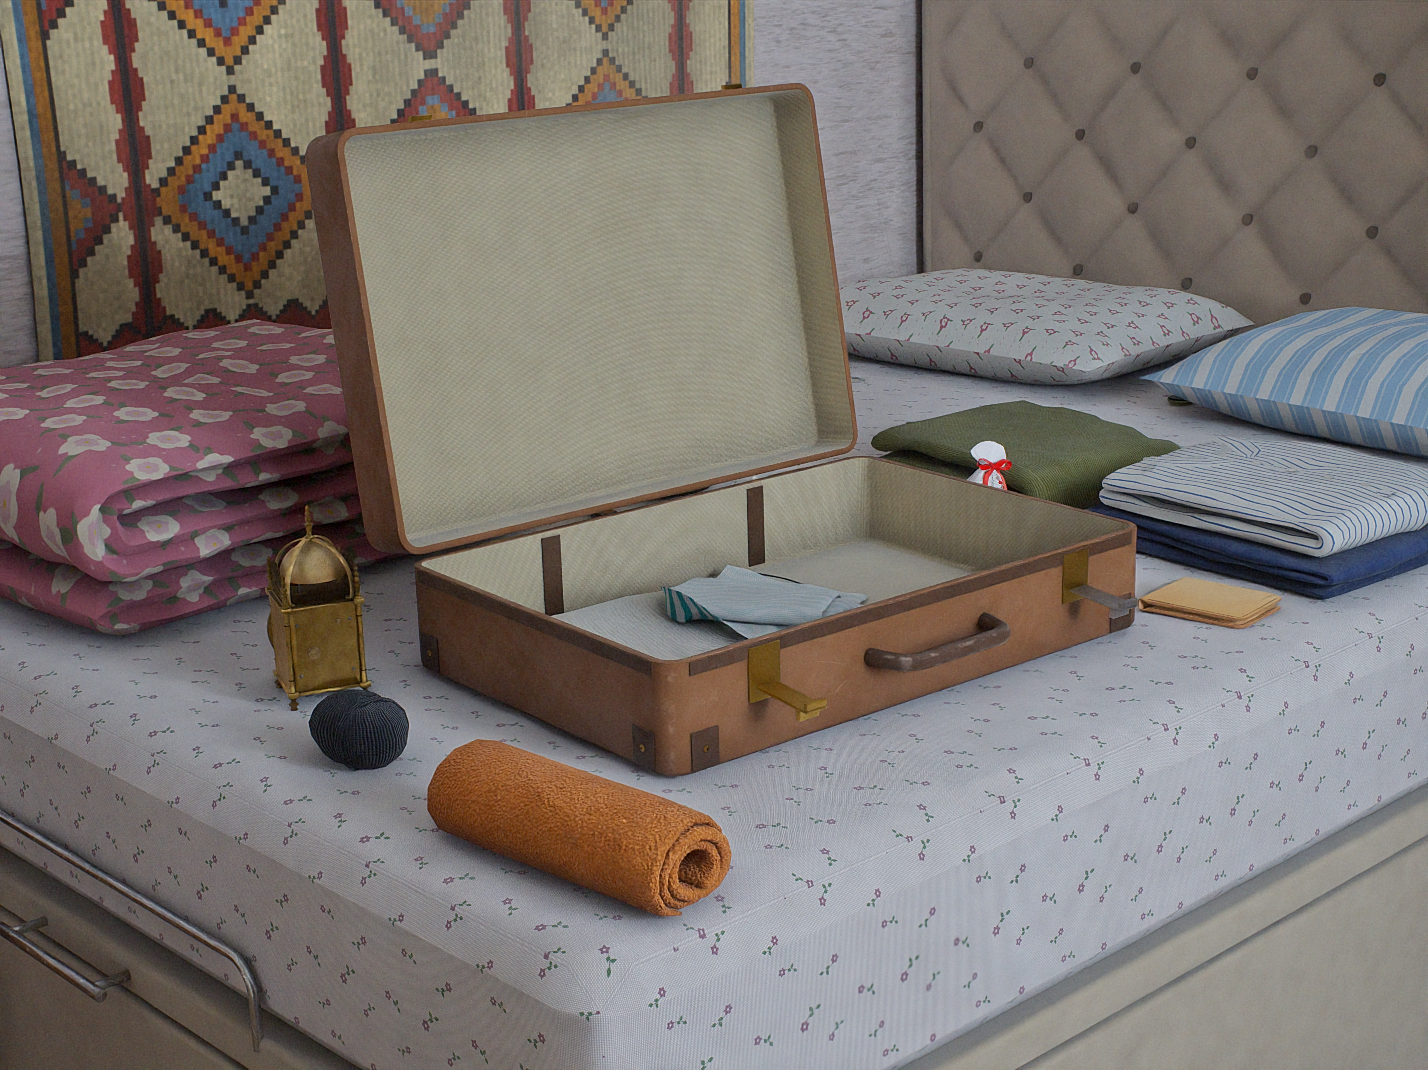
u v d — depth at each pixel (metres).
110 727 2.027
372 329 2.078
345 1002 1.779
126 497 2.175
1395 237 3.187
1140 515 2.419
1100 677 2.063
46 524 2.177
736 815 1.771
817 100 3.671
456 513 2.211
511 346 2.246
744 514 2.349
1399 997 2.315
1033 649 2.080
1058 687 2.042
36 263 2.784
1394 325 2.895
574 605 2.230
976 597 2.017
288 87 2.985
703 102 2.380
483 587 2.156
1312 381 2.828
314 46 3.001
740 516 2.346
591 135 2.299
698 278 2.388
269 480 2.289
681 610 2.080
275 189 2.998
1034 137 3.619
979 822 1.794
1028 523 2.263
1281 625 2.179
